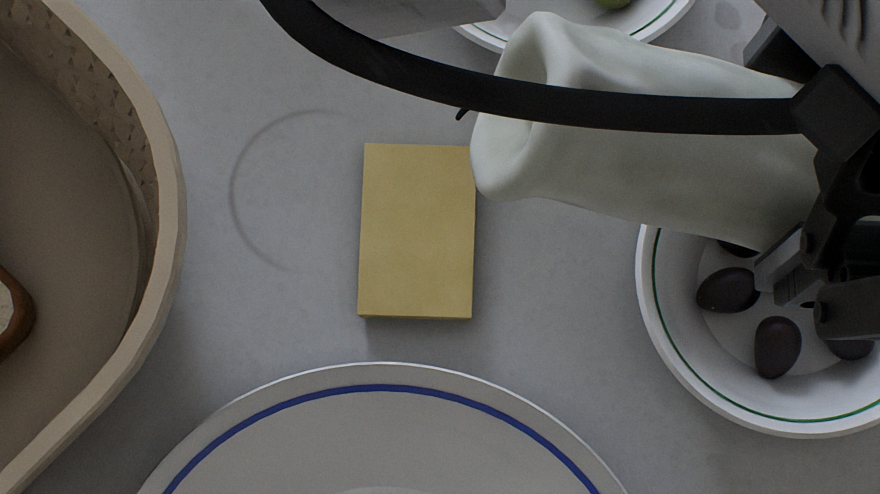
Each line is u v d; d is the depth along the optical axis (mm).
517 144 379
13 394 491
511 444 477
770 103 227
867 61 220
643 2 501
